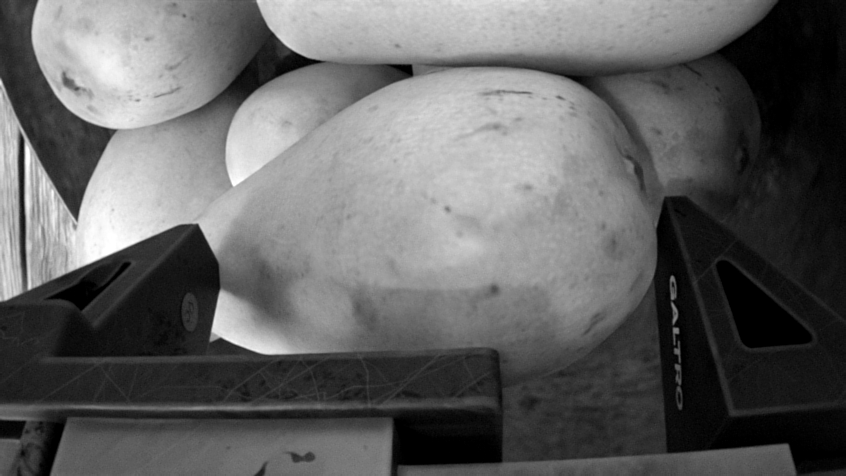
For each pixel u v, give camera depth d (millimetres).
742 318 113
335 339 114
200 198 223
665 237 122
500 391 72
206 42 185
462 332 101
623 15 106
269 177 134
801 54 155
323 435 73
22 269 683
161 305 112
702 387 104
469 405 71
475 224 96
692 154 145
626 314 111
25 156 527
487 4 106
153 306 109
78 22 168
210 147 231
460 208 97
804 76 155
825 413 91
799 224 158
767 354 97
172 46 177
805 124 157
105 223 215
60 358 80
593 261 99
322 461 71
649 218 118
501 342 102
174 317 117
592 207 99
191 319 123
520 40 113
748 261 109
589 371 226
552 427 222
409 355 75
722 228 115
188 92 194
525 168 97
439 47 120
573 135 101
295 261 117
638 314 222
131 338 101
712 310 103
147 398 75
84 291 109
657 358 204
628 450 190
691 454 72
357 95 180
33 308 85
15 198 587
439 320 101
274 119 176
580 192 99
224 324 145
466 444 79
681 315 114
